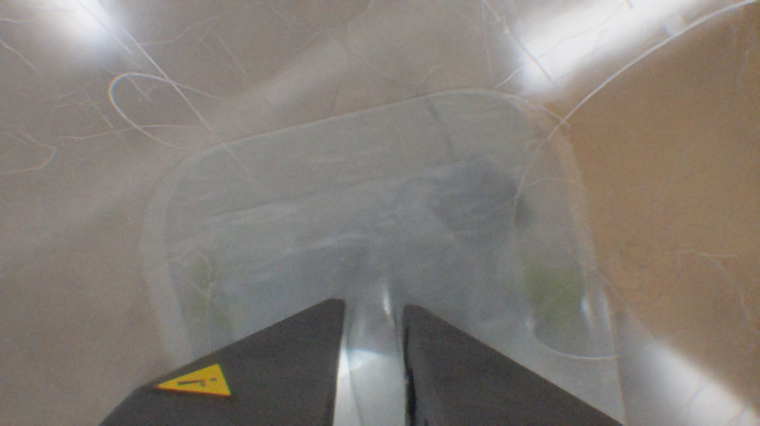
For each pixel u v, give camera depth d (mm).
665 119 116
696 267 121
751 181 118
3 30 116
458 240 121
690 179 118
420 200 120
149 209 122
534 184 119
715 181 118
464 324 124
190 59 116
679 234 120
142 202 121
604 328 123
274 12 115
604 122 116
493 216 120
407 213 120
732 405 125
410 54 115
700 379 125
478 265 122
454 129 117
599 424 65
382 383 127
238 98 117
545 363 125
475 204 120
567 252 121
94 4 115
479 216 120
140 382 128
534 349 124
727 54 114
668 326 123
